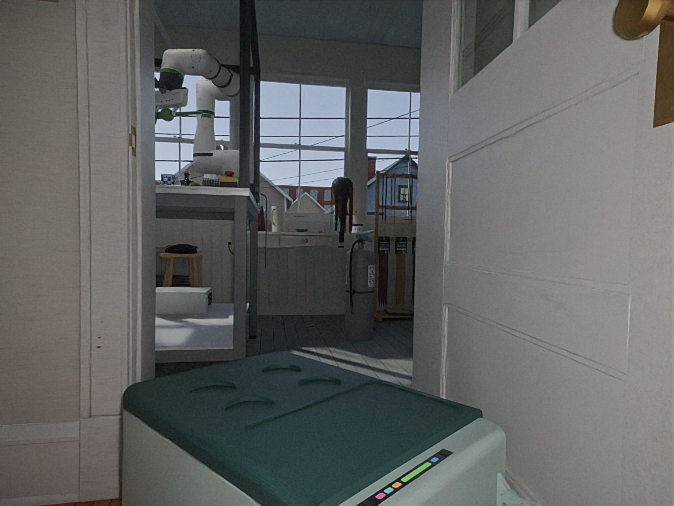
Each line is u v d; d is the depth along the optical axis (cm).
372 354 263.8
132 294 116.8
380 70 401.0
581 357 63.7
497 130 88.9
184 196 176.2
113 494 115.5
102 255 113.4
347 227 402.1
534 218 77.2
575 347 64.5
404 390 79.4
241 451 55.6
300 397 74.3
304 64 390.1
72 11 111.6
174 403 71.1
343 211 339.8
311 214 400.8
